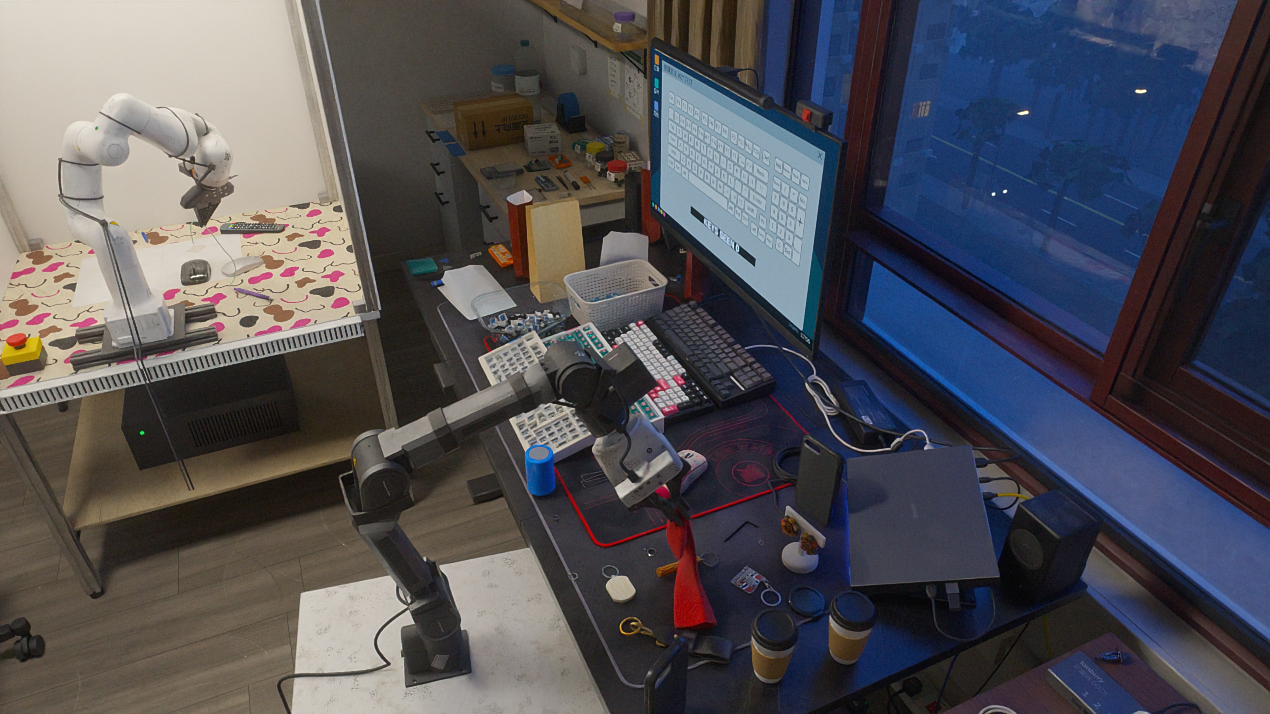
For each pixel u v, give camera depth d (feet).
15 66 7.299
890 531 4.557
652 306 6.576
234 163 8.427
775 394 5.886
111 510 7.318
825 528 4.812
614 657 4.107
